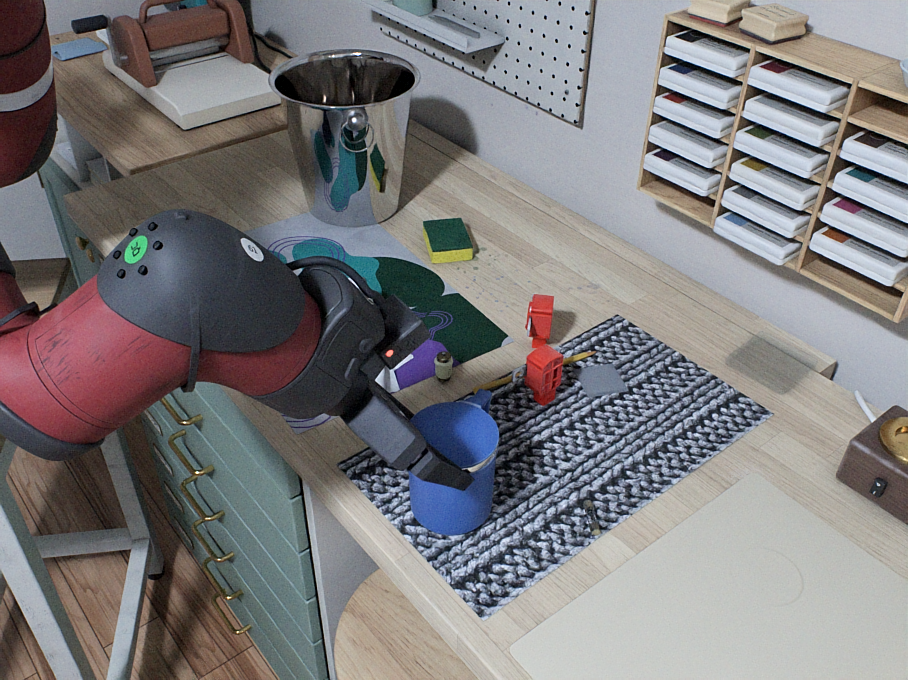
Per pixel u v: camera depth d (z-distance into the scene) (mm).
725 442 937
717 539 833
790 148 912
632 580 794
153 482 2017
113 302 502
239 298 515
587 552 821
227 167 1417
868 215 876
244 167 1418
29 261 1337
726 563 811
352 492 874
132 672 1643
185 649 1683
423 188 1372
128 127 1528
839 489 888
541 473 898
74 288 1363
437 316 1107
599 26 1166
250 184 1373
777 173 945
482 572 800
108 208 1307
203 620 1733
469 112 1461
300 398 596
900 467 835
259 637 1526
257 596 1405
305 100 1279
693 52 946
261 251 544
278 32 1881
